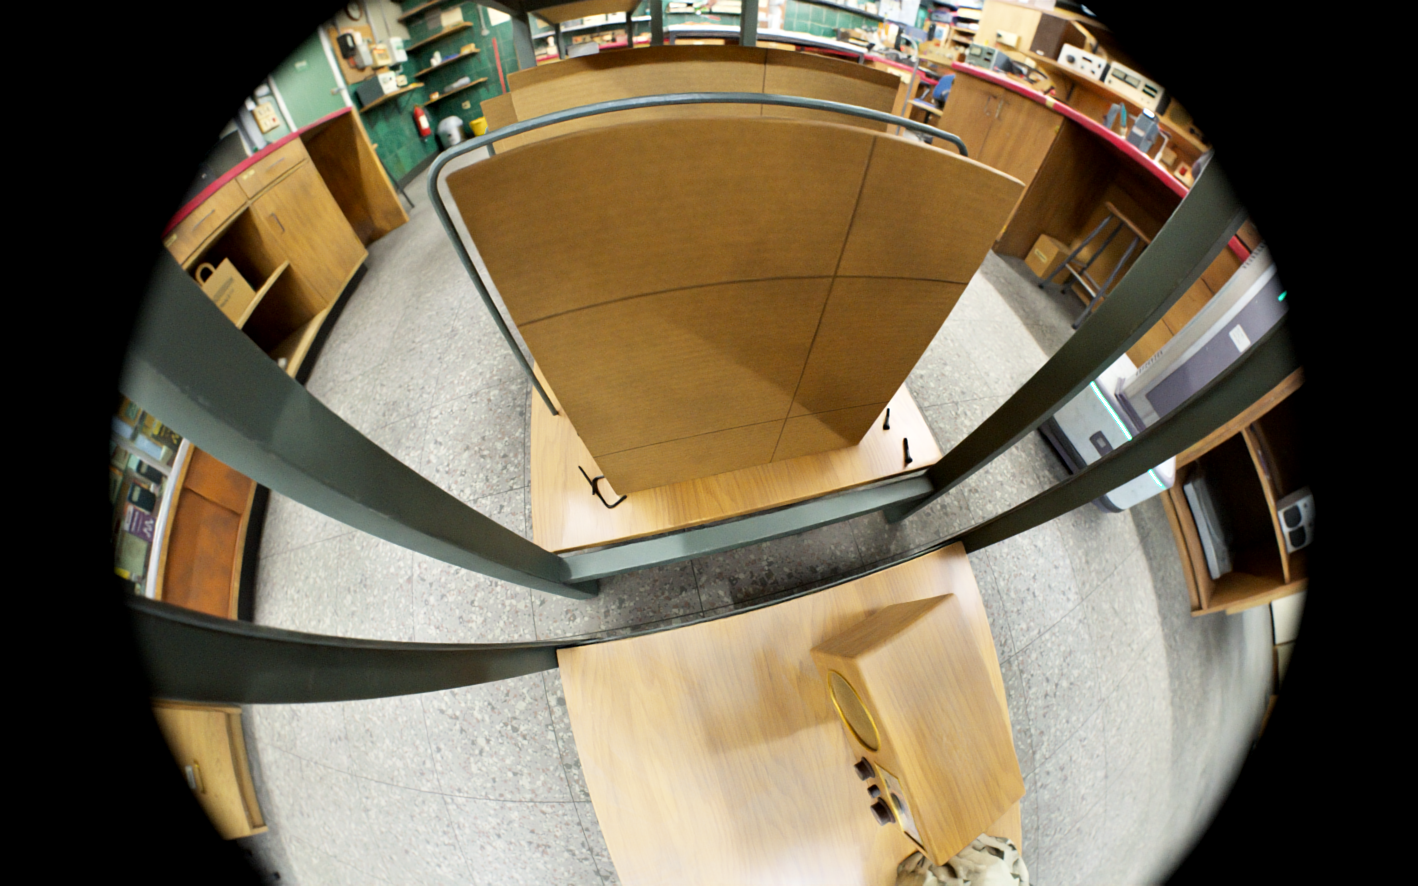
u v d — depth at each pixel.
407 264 1.069
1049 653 0.501
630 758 0.345
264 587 0.494
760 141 0.112
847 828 0.302
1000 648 0.517
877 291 0.214
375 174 0.953
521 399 0.725
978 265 0.192
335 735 0.387
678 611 0.560
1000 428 0.324
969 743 0.221
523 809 0.402
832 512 0.451
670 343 0.227
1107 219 0.591
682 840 0.300
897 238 0.171
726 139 0.109
